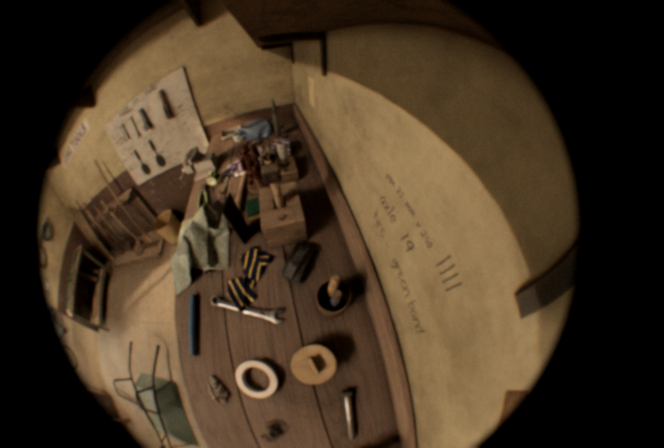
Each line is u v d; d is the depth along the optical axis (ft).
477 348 0.364
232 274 1.772
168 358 3.232
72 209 2.316
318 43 1.111
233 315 1.543
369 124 0.968
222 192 2.355
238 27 1.556
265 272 1.777
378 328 1.320
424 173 0.646
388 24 0.326
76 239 2.802
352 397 1.082
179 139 3.347
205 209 2.024
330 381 1.192
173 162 3.795
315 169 2.556
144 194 4.213
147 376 2.574
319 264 1.799
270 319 1.507
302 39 0.913
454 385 0.423
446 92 0.343
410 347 0.929
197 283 1.717
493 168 0.294
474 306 0.431
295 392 1.142
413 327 0.903
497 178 0.289
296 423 0.943
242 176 2.474
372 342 1.360
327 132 1.885
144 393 1.766
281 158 2.244
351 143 1.340
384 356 1.213
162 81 1.877
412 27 0.241
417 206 0.758
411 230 0.850
